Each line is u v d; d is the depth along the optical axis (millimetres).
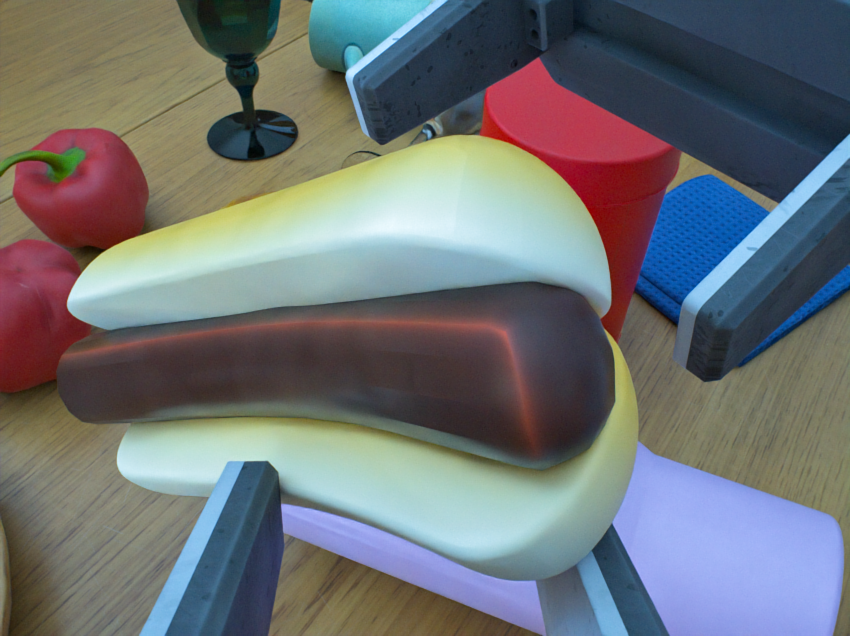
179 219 540
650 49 188
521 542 87
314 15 639
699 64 178
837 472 404
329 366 114
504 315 82
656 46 186
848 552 371
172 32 746
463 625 341
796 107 164
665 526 246
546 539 87
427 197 84
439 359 88
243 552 106
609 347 87
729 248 522
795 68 151
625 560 102
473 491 96
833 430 424
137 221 499
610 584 97
